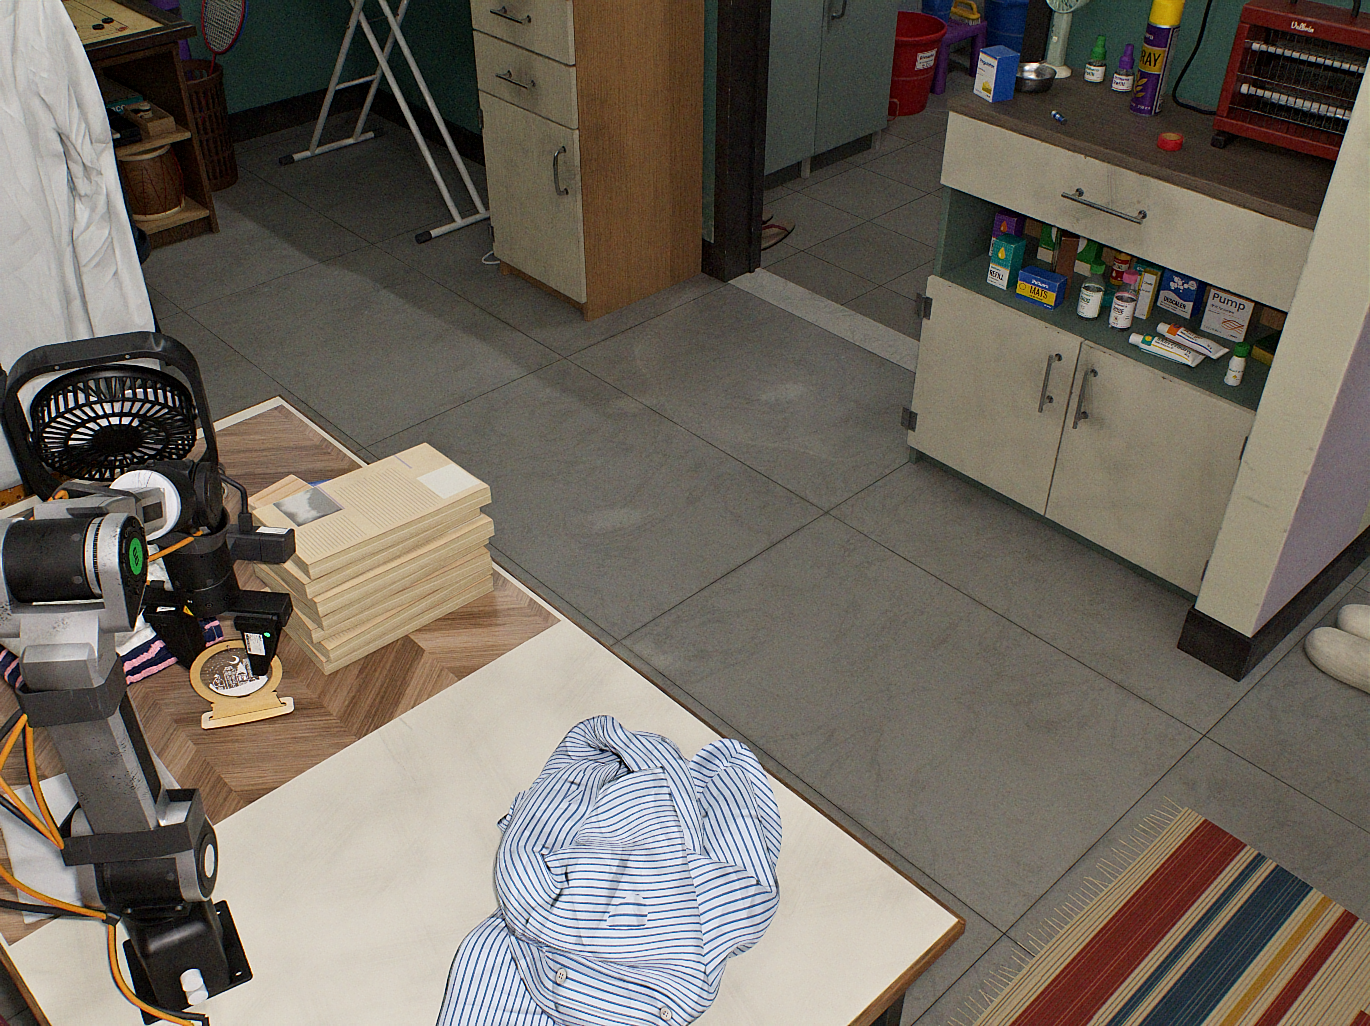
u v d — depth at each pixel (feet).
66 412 4.868
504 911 3.419
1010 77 8.032
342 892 3.891
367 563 4.508
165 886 3.393
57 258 5.698
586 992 3.326
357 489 4.726
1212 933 6.595
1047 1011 6.250
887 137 14.993
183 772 4.254
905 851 7.011
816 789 7.349
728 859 3.769
